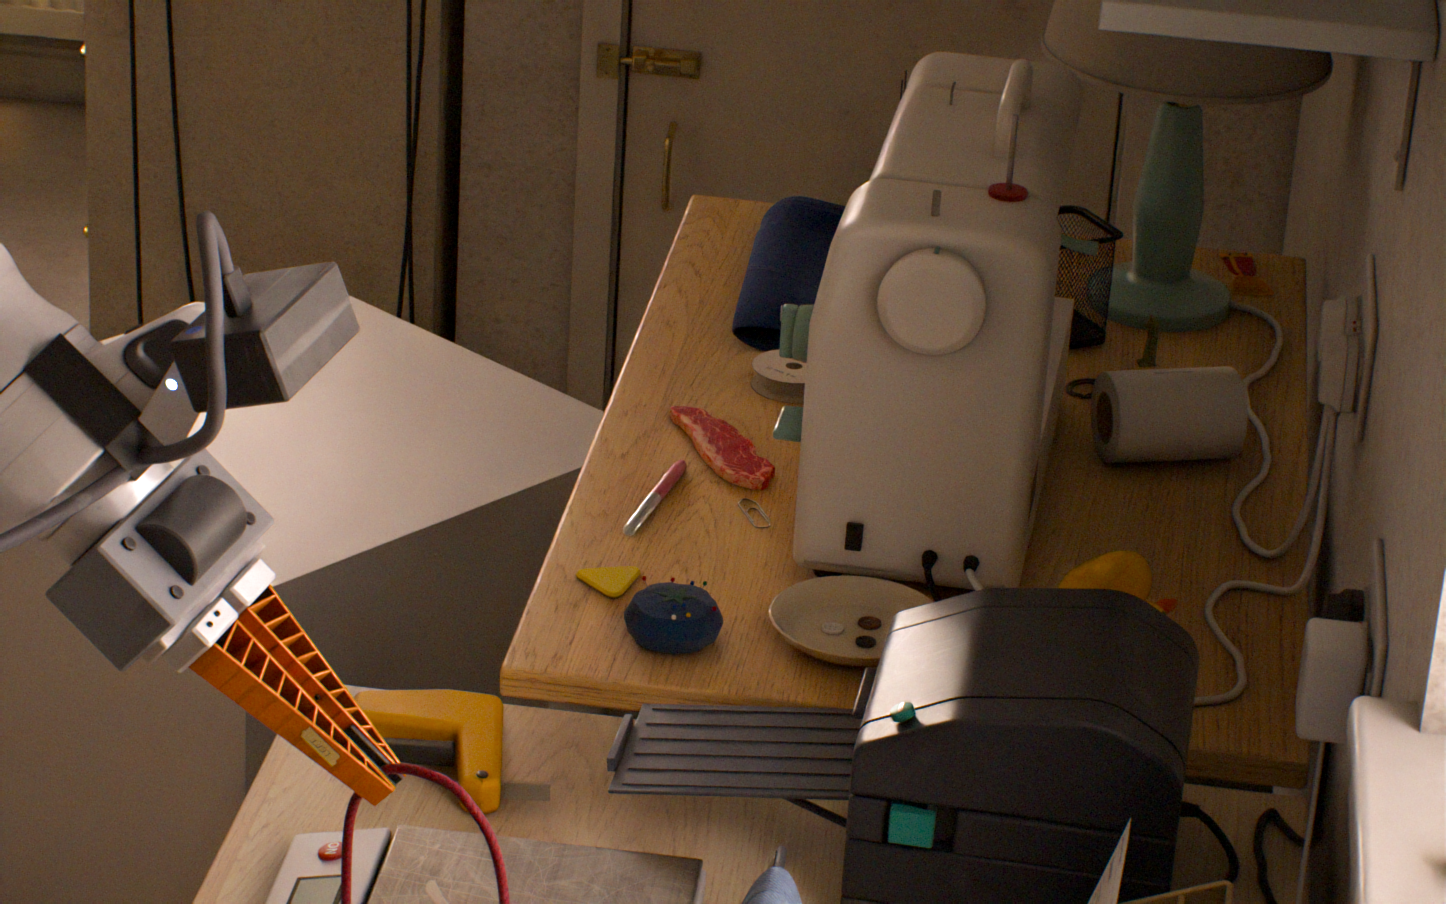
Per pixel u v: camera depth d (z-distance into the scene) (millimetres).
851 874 2327
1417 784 1908
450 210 4467
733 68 4297
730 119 4323
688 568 2742
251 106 4352
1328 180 3463
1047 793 2280
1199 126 3162
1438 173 2234
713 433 2930
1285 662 2663
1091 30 3068
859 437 2673
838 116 4304
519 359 4486
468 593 3408
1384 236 2637
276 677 1595
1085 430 2999
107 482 1552
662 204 4336
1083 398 3050
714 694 2578
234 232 4422
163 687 3322
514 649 2616
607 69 4298
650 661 2611
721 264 3268
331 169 4371
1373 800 1891
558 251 4420
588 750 2515
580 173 4360
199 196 4409
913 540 2700
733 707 2461
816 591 2695
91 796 3454
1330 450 2669
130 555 1553
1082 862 2296
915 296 2591
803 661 2624
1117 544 2817
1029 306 2609
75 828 3488
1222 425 2918
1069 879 2302
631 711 2638
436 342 3701
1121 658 2336
